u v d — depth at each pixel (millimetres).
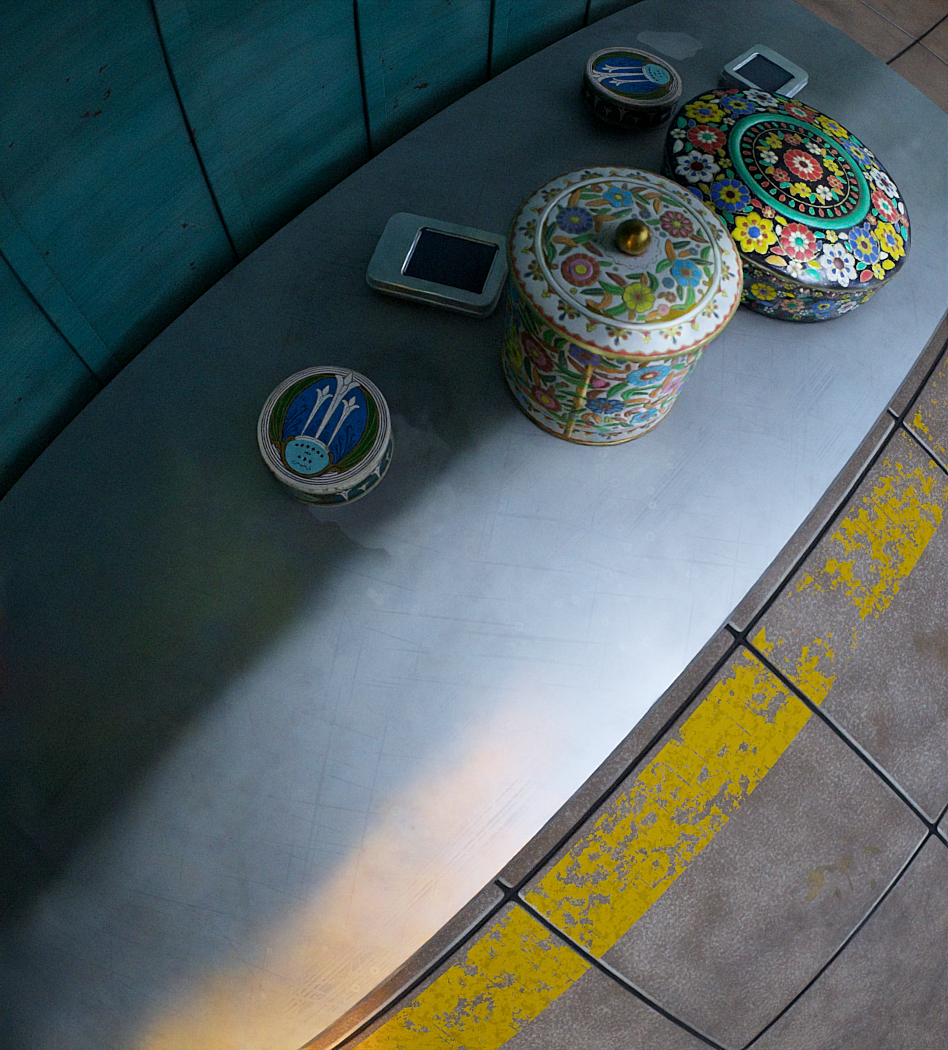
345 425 487
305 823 458
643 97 568
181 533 501
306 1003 427
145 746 465
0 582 488
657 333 398
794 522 515
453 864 455
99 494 506
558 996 628
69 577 491
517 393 517
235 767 465
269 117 507
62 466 510
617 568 504
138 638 483
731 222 495
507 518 510
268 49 443
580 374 436
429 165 580
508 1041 615
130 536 500
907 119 636
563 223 411
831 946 639
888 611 727
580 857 663
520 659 488
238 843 453
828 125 527
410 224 543
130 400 524
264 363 533
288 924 441
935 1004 608
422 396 529
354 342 538
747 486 520
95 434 517
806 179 498
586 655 490
